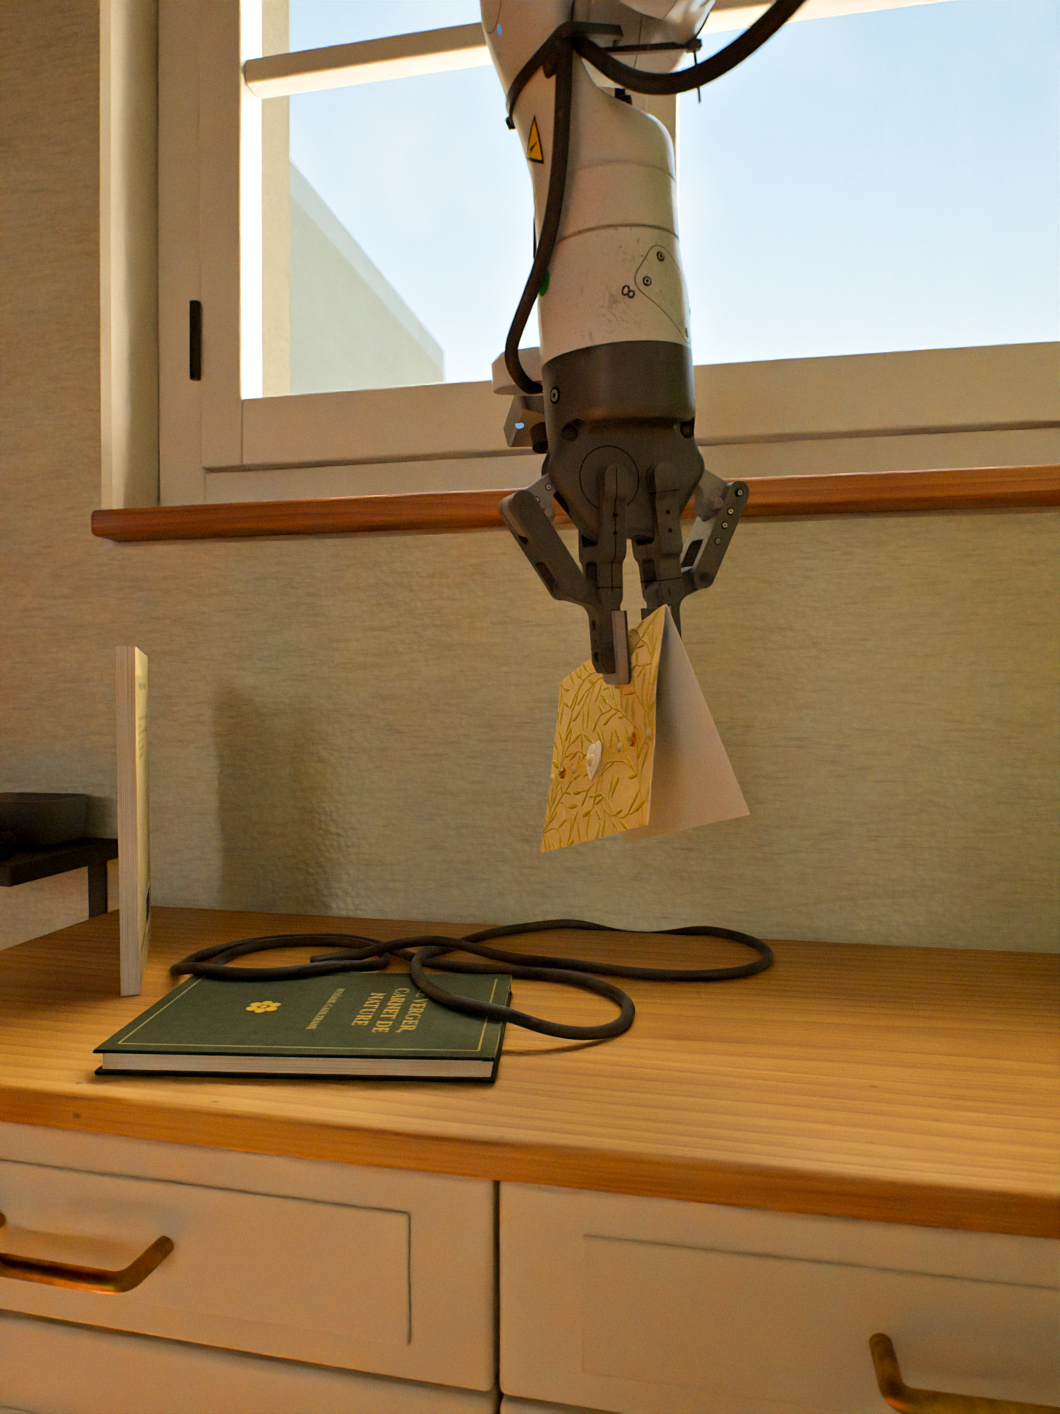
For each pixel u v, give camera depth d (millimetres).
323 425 911
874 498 714
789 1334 389
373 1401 433
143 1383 460
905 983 631
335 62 906
